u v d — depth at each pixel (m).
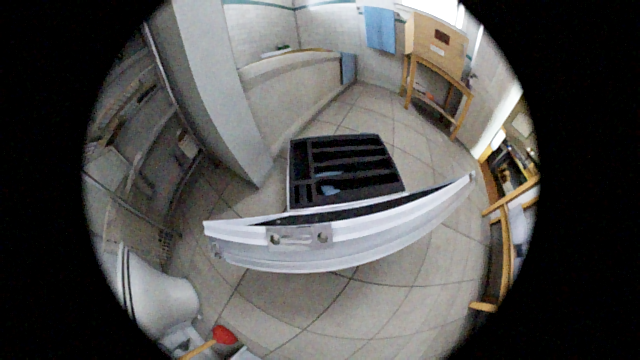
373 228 0.057
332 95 0.787
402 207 0.058
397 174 0.390
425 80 0.546
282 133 0.529
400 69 0.684
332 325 0.159
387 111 0.732
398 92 0.974
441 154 0.488
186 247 0.319
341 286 0.269
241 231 0.060
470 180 0.052
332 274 0.299
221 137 0.260
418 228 0.055
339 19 0.378
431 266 0.196
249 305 0.213
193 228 0.389
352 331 0.117
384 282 0.242
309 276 0.302
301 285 0.284
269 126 0.441
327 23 0.490
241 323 0.127
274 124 0.460
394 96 0.943
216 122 0.220
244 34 0.334
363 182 0.434
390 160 0.426
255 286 0.274
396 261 0.277
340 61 0.660
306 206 0.363
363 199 0.359
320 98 0.681
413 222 0.056
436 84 0.452
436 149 0.514
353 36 0.585
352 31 0.512
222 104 0.209
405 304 0.134
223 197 0.477
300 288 0.277
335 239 0.057
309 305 0.233
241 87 0.228
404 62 0.538
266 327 0.143
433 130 0.630
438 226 0.286
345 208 0.344
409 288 0.182
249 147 0.363
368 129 0.615
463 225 0.200
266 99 0.361
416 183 0.421
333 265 0.054
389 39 0.361
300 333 0.134
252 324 0.140
